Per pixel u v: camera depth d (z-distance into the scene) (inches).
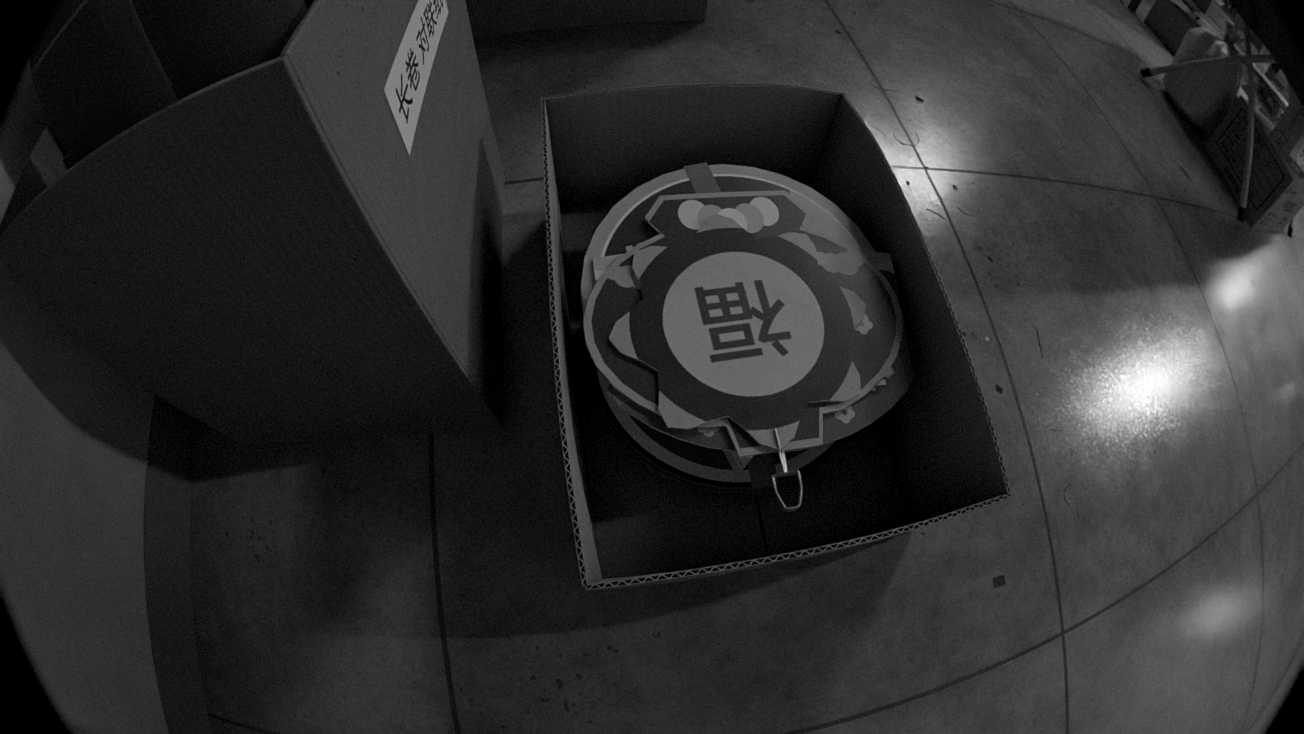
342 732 14.25
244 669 14.53
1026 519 18.95
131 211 6.19
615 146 20.64
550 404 19.99
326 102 6.59
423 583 17.04
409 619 16.46
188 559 15.80
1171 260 26.05
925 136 27.26
